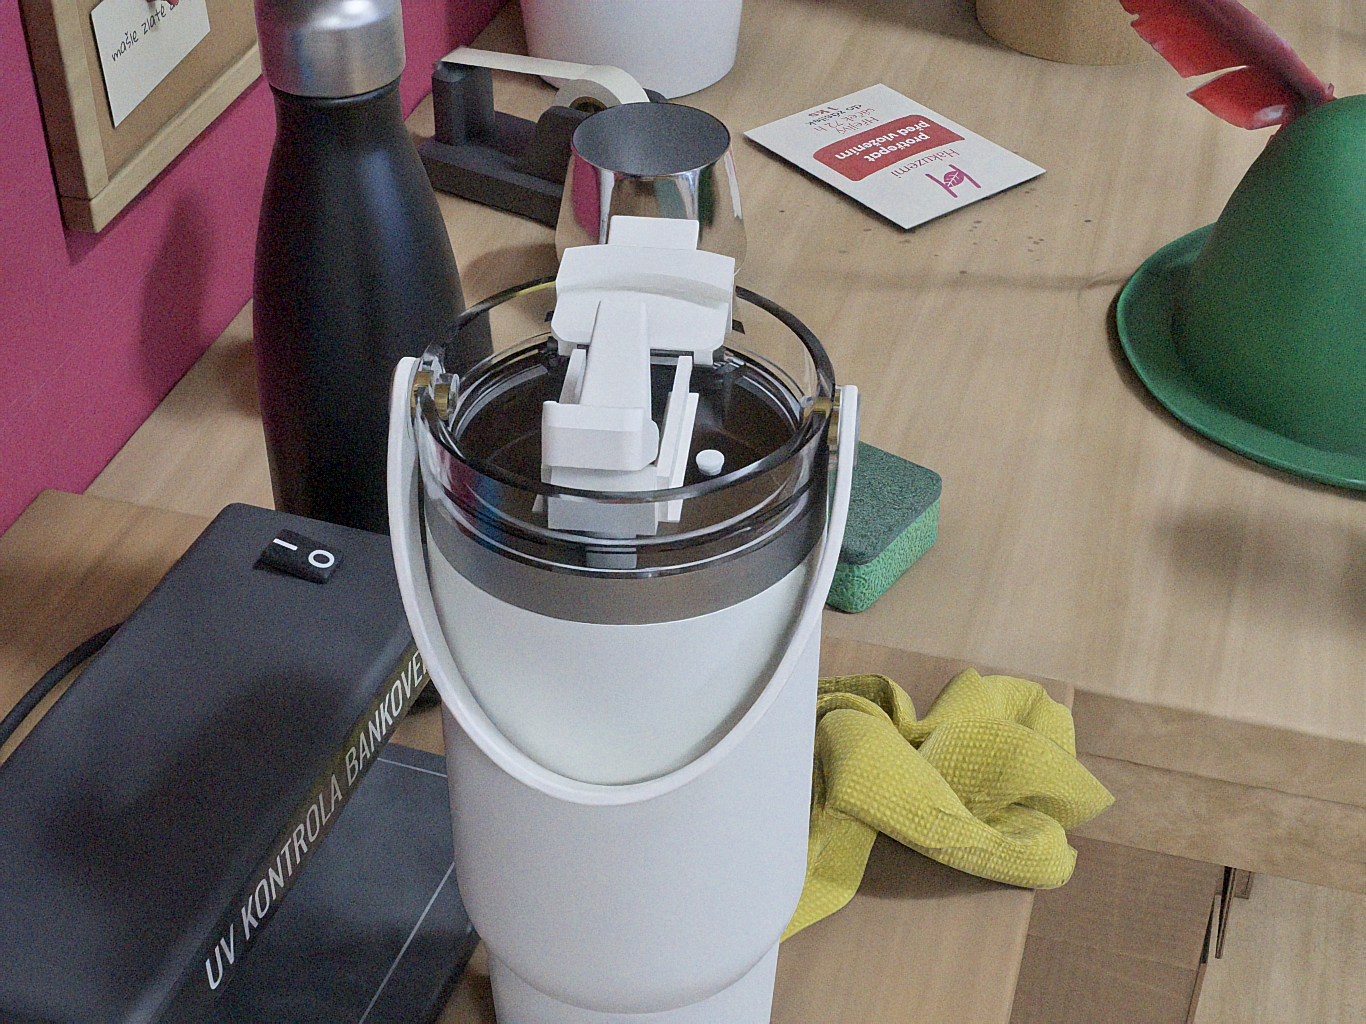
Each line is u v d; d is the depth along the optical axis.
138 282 0.894
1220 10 0.874
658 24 1.128
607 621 0.438
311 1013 0.615
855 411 0.448
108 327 0.875
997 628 0.806
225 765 0.566
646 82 1.151
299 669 0.597
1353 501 0.872
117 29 0.814
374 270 0.627
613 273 0.482
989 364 0.953
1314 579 0.831
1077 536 0.852
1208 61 0.899
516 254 1.029
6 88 0.772
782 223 1.056
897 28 1.243
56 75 0.783
